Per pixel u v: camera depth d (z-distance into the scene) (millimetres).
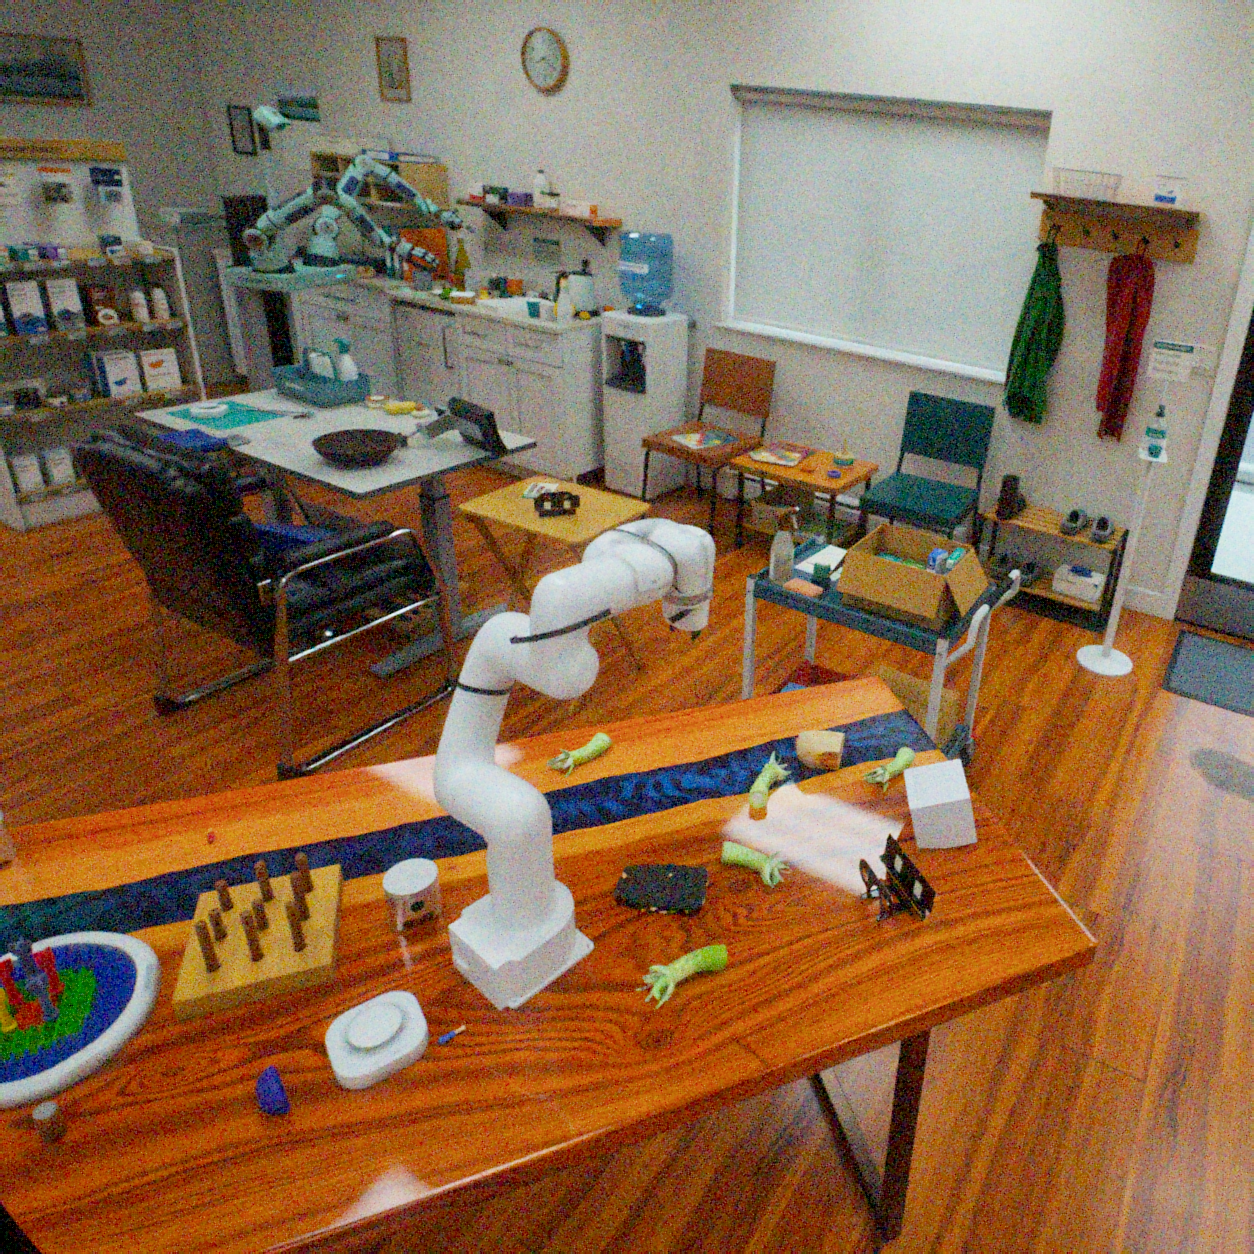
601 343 4542
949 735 2706
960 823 1440
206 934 1042
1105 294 3695
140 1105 936
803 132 4112
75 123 5093
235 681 2823
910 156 3938
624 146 4442
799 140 4132
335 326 5113
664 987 1150
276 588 2280
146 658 2900
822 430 4484
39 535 3587
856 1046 1128
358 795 1416
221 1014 1047
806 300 4384
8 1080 915
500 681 1121
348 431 2866
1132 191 3523
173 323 3915
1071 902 2368
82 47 5023
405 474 2751
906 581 2319
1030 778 2849
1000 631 3751
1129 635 3842
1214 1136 1801
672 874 1316
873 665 3388
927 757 1682
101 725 2571
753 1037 1105
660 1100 1017
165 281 3946
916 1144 1725
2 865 1200
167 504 2109
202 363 5571
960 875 1406
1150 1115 1830
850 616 2353
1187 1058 1964
